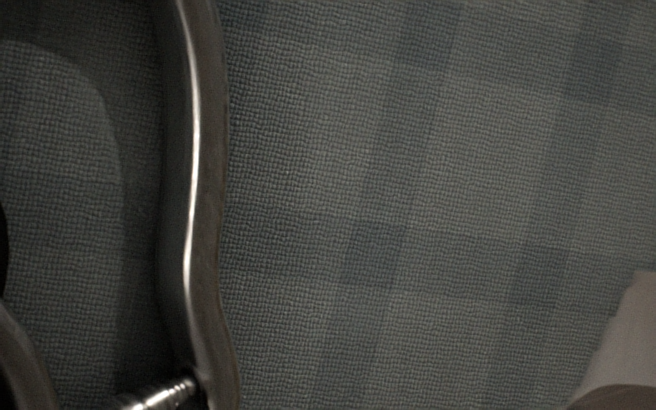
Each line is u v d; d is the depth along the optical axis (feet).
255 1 0.829
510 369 0.966
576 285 0.977
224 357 0.829
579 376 0.995
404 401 0.933
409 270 0.914
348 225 0.887
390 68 0.878
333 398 0.908
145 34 0.803
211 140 0.798
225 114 0.800
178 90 0.798
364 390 0.917
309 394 0.899
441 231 0.919
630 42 0.956
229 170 0.843
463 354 0.946
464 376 0.950
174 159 0.809
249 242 0.859
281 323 0.880
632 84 0.964
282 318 0.880
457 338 0.942
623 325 0.286
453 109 0.904
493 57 0.910
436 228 0.917
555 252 0.963
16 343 0.761
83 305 0.819
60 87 0.788
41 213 0.797
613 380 0.267
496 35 0.908
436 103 0.898
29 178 0.790
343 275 0.893
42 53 0.779
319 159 0.869
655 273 0.306
